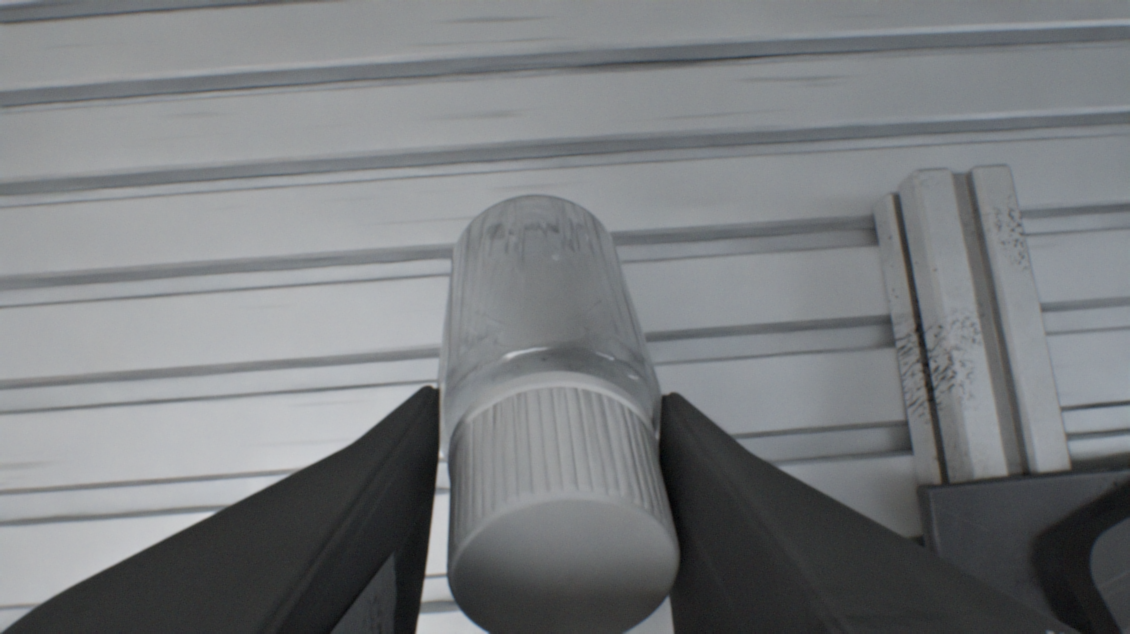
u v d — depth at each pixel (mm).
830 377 229
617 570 98
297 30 248
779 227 241
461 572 96
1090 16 257
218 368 226
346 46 248
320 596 64
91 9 257
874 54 265
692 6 253
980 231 211
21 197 247
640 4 253
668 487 112
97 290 241
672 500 109
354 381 237
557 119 244
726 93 247
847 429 227
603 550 96
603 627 104
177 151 239
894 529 220
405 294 231
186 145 239
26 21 260
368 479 81
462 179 239
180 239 233
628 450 101
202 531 68
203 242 233
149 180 245
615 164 242
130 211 234
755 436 226
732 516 81
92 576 59
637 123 244
